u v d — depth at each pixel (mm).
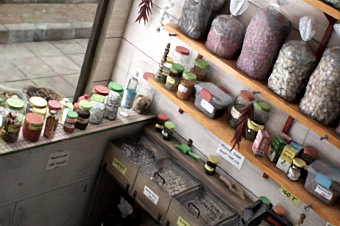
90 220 3889
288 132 3298
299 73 2990
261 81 3181
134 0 3944
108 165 3650
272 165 3167
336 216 2930
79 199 3740
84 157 3553
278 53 3092
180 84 3484
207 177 3564
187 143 3798
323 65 2893
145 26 3908
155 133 3815
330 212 2944
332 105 2886
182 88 3466
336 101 2877
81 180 3651
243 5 3386
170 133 3774
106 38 3945
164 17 3690
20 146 3072
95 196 3788
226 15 3472
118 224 3848
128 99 3711
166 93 3530
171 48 3784
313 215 3262
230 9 3263
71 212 3744
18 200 3273
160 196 3389
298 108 3023
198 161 3696
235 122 3373
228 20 3274
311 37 3133
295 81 3008
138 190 3502
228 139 3271
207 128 3359
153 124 3914
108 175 3782
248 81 3135
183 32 3441
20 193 3256
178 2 3697
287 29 3061
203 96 3386
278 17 3038
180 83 3486
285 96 3046
